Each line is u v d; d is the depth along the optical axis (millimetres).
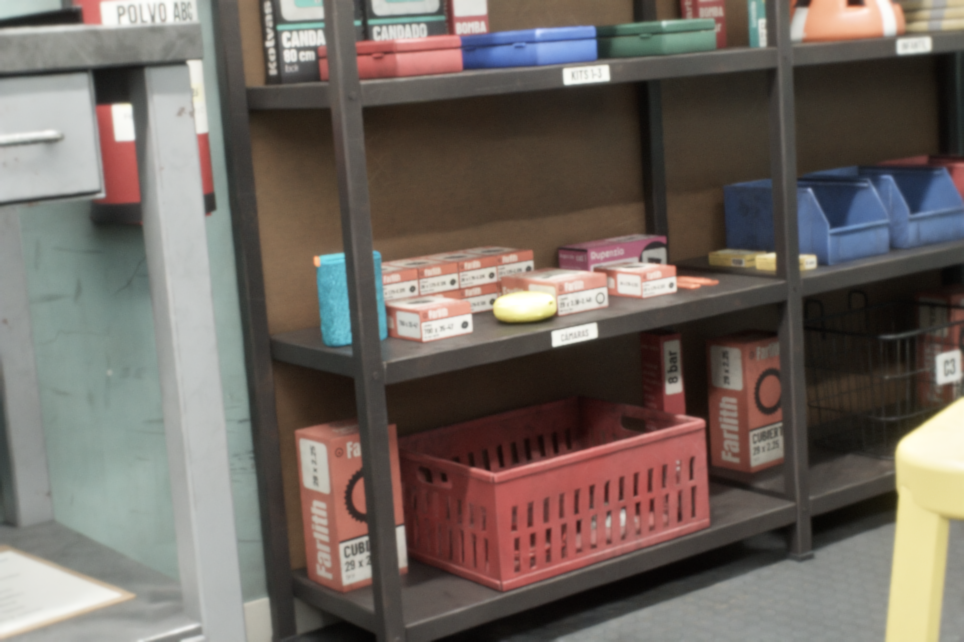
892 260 2709
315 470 2349
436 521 2405
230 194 2336
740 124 2931
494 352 2236
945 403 3155
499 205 2629
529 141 2653
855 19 2701
